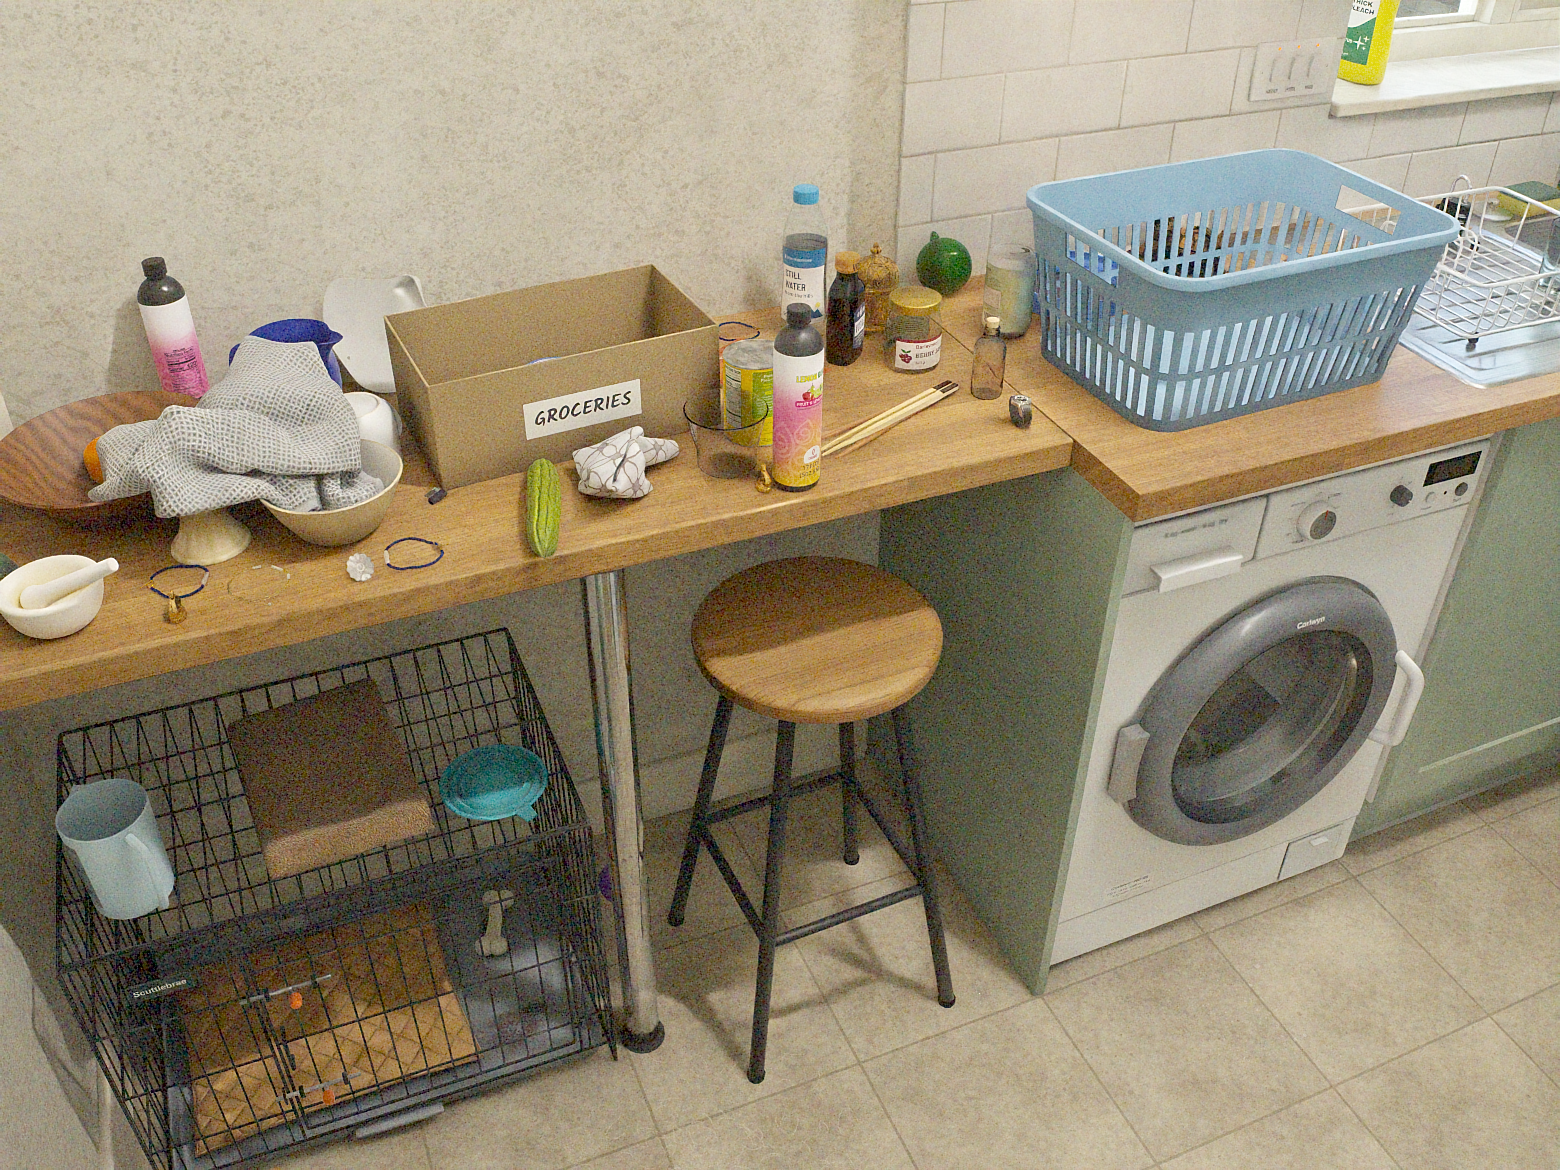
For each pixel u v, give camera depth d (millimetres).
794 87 1744
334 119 1548
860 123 1808
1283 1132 1869
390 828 1629
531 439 1527
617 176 1718
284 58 1491
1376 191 1729
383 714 1799
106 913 1534
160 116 1473
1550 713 2237
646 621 2135
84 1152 1635
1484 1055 1965
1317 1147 1849
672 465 1558
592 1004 2047
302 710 1807
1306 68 2016
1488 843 2309
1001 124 1881
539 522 1402
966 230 1955
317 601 1347
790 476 1498
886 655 1679
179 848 2025
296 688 1951
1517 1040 1985
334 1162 1831
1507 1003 2040
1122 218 1779
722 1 1646
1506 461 1784
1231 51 1960
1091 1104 1909
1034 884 1975
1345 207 2214
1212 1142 1858
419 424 1541
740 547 2126
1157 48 1909
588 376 1518
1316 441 1609
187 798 1981
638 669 2183
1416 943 2136
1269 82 2004
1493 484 1812
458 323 1626
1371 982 2076
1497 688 2119
